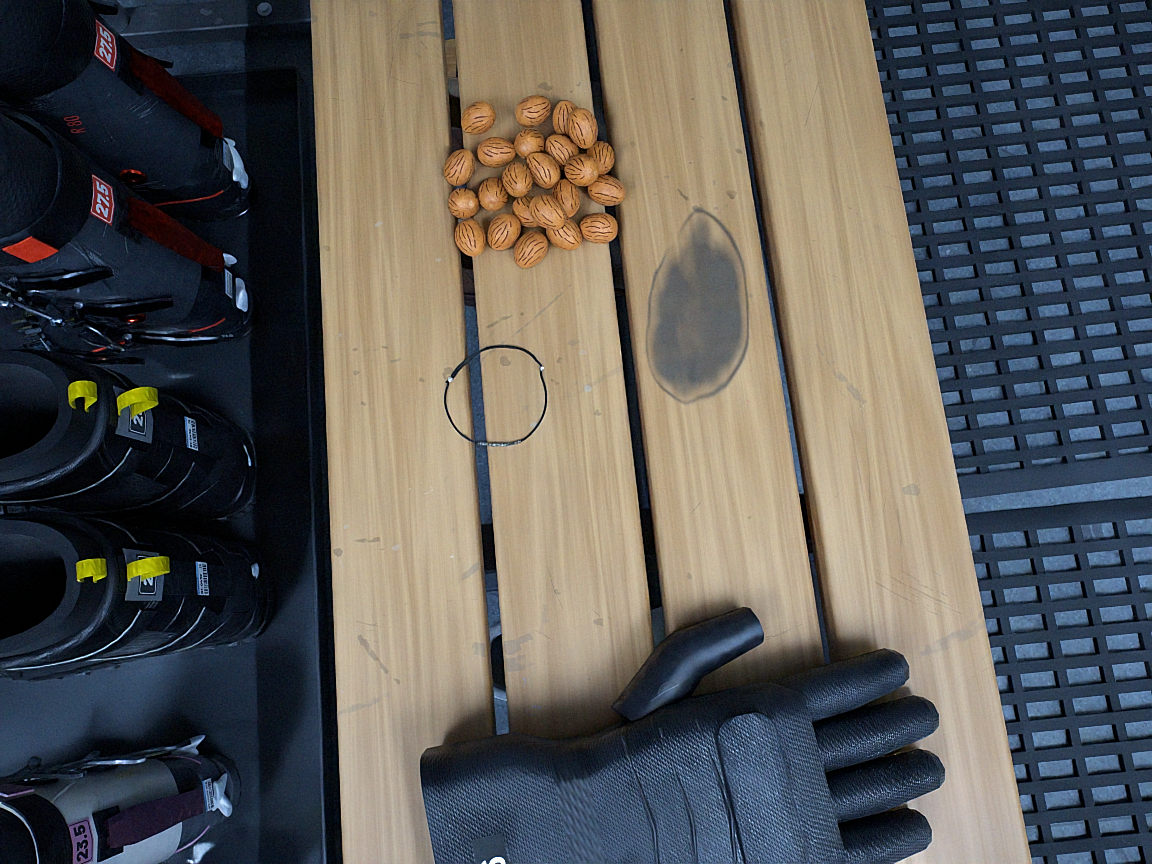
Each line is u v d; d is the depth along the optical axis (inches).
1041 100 43.64
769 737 17.97
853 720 18.95
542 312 22.37
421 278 22.56
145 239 32.18
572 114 22.22
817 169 23.27
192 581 31.10
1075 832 36.31
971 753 20.11
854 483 21.45
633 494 21.38
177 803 30.70
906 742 19.04
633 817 17.82
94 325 35.60
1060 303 41.20
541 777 17.89
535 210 21.53
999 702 20.38
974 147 42.81
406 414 21.78
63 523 27.31
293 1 42.86
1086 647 37.92
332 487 21.38
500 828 17.63
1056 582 38.18
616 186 22.34
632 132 23.48
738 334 22.24
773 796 17.77
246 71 42.04
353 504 21.29
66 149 28.82
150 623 29.38
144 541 29.17
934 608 20.81
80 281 30.25
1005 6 44.41
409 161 23.27
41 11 29.05
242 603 34.47
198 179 37.70
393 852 19.60
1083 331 40.70
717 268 22.63
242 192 40.91
